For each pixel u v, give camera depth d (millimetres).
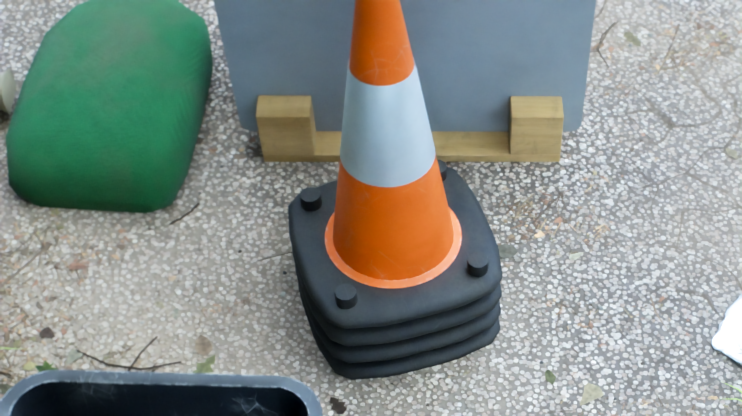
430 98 2159
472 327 1940
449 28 2024
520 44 2063
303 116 2106
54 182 2065
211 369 1940
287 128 2126
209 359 1950
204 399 1544
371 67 1587
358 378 1943
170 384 1517
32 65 2161
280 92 2127
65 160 2056
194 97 2149
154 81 2126
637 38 2427
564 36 2053
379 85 1606
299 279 1975
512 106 2149
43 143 2059
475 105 2180
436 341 1923
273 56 2055
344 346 1899
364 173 1716
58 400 1541
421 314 1847
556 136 2179
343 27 2010
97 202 2089
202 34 2239
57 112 2076
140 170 2061
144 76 2128
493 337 1992
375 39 1556
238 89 2115
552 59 2096
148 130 2071
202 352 1956
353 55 1594
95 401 1546
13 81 2216
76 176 2057
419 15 1997
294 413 1563
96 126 2065
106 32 2177
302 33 2016
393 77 1602
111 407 1557
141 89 2112
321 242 1896
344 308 1828
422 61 2083
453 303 1857
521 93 2161
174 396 1537
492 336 1991
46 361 1930
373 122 1648
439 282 1866
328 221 1920
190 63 2176
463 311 1897
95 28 2183
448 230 1875
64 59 2137
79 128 2061
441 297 1851
